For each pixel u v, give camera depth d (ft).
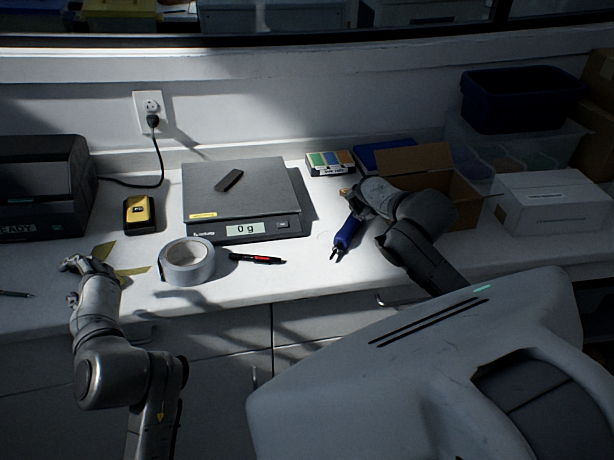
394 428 0.718
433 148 4.113
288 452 0.740
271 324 3.712
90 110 4.178
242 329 3.571
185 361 2.496
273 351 3.794
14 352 3.235
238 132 4.550
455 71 4.667
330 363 0.799
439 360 0.734
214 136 4.525
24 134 4.193
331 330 3.789
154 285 3.331
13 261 3.498
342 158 4.568
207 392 3.897
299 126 4.644
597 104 4.506
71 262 2.757
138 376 2.256
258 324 3.576
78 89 4.066
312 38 4.299
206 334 3.520
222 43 4.169
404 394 0.716
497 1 4.501
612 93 4.338
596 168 4.443
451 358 0.738
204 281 3.356
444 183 4.168
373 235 3.825
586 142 4.512
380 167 3.983
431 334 0.814
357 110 4.676
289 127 4.628
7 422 3.589
